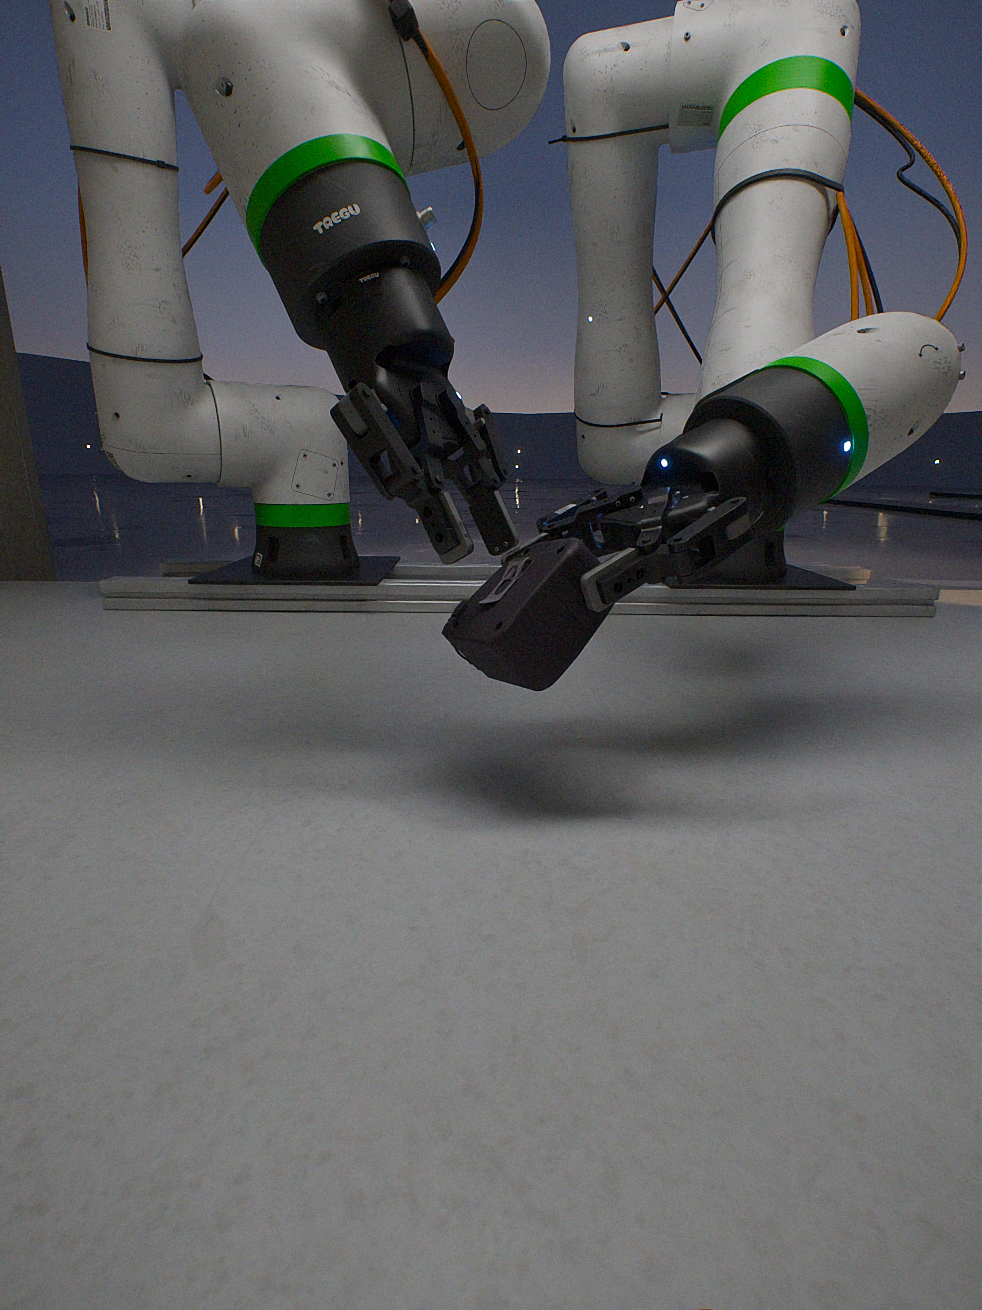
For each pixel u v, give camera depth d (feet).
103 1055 0.746
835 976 0.875
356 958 0.897
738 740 1.628
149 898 1.015
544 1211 0.596
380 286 1.242
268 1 1.211
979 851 1.167
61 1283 0.540
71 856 1.120
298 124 1.196
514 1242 0.572
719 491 1.306
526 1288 0.540
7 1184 0.613
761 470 1.344
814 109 1.954
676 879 1.077
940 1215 0.596
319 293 1.263
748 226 1.999
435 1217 0.590
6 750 1.524
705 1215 0.594
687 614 2.994
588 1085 0.717
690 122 2.254
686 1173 0.629
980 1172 0.633
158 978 0.858
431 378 1.372
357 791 1.353
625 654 2.360
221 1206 0.597
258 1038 0.771
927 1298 0.537
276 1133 0.662
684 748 1.578
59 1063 0.736
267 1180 0.619
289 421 2.845
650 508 1.288
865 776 1.446
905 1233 0.582
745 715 1.793
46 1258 0.556
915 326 1.472
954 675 2.164
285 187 1.211
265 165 1.215
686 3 2.145
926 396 1.463
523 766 1.474
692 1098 0.704
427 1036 0.776
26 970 0.869
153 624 2.710
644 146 2.393
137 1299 0.530
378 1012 0.809
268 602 2.954
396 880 1.066
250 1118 0.677
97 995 0.830
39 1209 0.593
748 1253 0.566
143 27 2.062
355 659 2.261
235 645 2.415
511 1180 0.621
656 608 2.981
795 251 1.955
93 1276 0.544
